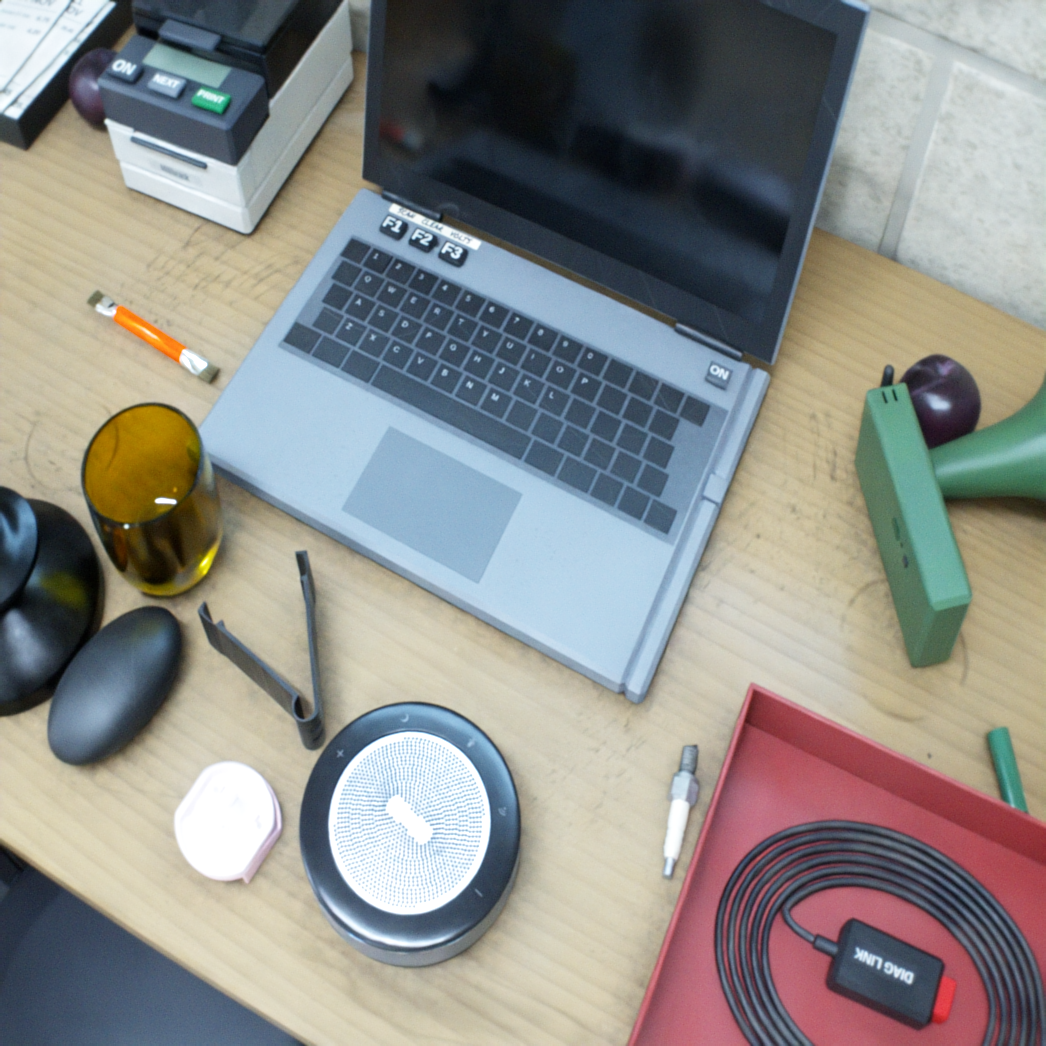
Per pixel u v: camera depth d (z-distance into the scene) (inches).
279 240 34.48
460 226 34.81
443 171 32.84
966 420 29.76
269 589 29.07
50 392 31.82
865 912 25.37
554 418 30.59
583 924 25.36
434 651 28.37
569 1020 24.38
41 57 38.20
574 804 26.64
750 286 30.33
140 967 33.42
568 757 27.17
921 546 26.59
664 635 27.86
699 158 29.06
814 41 26.06
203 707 27.57
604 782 26.90
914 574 26.84
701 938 25.11
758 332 30.96
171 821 26.24
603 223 31.38
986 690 28.04
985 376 32.62
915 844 25.93
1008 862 25.87
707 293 31.05
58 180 35.73
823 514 30.34
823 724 25.94
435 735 25.88
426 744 25.79
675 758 27.19
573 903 25.58
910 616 27.66
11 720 27.26
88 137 36.65
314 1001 24.46
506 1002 24.54
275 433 30.32
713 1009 24.39
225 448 30.09
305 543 29.70
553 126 30.48
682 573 28.60
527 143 31.12
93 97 35.18
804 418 31.76
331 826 24.87
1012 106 29.84
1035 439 27.97
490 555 28.73
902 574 27.86
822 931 25.17
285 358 31.46
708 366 31.56
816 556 29.75
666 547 28.93
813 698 27.92
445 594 28.59
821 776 26.88
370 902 24.13
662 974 24.74
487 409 30.69
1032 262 32.97
